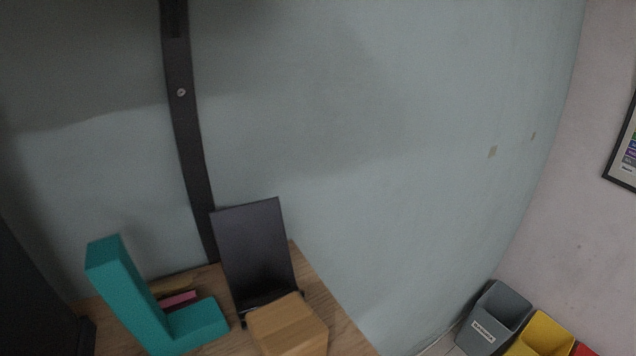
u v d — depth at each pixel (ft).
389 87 1.072
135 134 0.649
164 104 0.663
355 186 1.226
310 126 0.961
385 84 1.054
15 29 0.347
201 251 0.941
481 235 2.775
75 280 0.684
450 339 4.825
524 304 3.996
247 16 0.672
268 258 0.819
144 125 0.655
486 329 3.903
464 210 2.099
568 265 3.296
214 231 0.737
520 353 3.249
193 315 0.647
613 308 2.561
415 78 1.127
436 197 1.701
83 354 0.472
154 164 0.718
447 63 1.198
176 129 0.680
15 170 0.464
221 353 0.625
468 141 1.632
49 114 0.480
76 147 0.559
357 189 1.243
